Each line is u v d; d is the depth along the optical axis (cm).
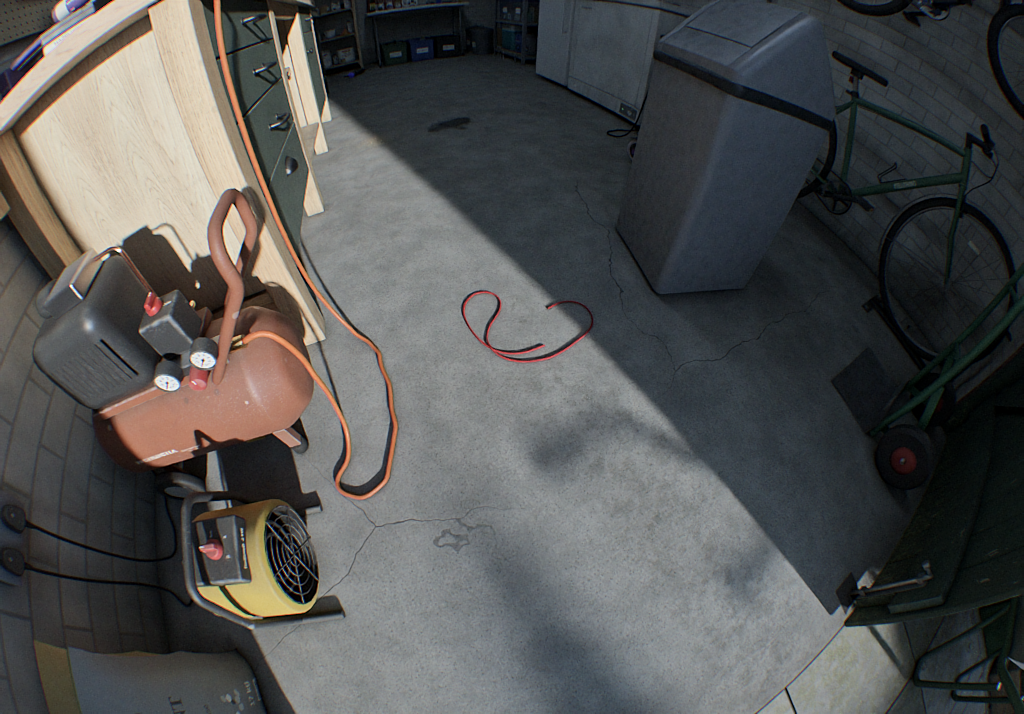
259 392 47.8
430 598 54.0
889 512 57.5
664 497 66.0
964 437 51.3
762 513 62.5
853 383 82.0
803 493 64.3
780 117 52.5
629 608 53.3
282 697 37.5
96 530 32.9
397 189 130.8
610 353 86.6
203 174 46.6
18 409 20.4
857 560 52.0
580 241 112.2
